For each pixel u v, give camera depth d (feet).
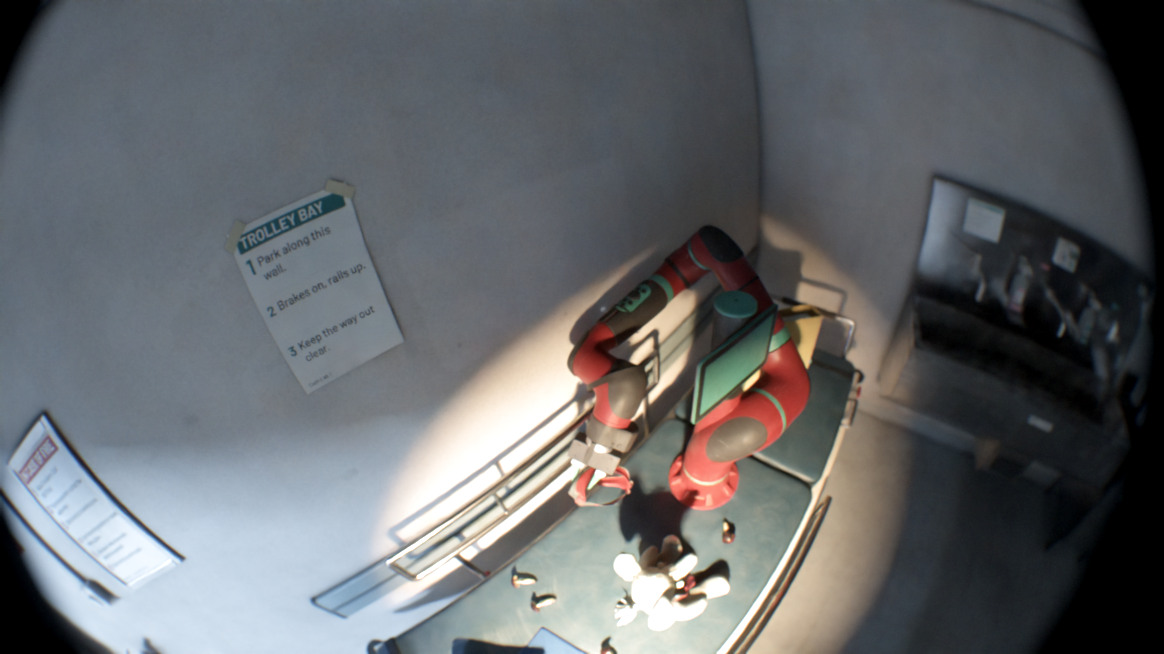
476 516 2.643
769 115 4.547
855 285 4.568
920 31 1.856
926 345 3.384
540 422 2.965
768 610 1.571
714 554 2.140
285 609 1.464
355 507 1.886
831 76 3.396
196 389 1.063
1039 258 1.336
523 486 2.955
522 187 2.191
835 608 2.390
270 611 1.353
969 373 2.077
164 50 0.514
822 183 4.381
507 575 2.312
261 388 1.352
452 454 2.384
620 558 1.926
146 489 0.745
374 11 1.207
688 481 2.639
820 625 2.286
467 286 2.124
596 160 2.559
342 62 1.221
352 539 1.899
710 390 1.885
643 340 3.762
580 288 2.831
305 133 1.233
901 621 1.568
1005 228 1.820
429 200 1.800
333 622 1.817
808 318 2.901
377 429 1.914
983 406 1.899
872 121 3.235
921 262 3.258
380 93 1.418
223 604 1.028
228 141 0.967
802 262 5.279
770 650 2.304
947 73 1.850
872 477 3.861
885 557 2.599
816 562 3.155
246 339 1.259
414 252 1.827
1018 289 1.678
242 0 0.706
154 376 0.861
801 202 4.833
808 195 4.675
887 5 2.034
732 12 3.481
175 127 0.731
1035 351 1.516
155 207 0.764
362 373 1.775
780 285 5.839
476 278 2.153
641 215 3.127
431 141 1.698
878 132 3.237
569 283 2.729
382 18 1.252
